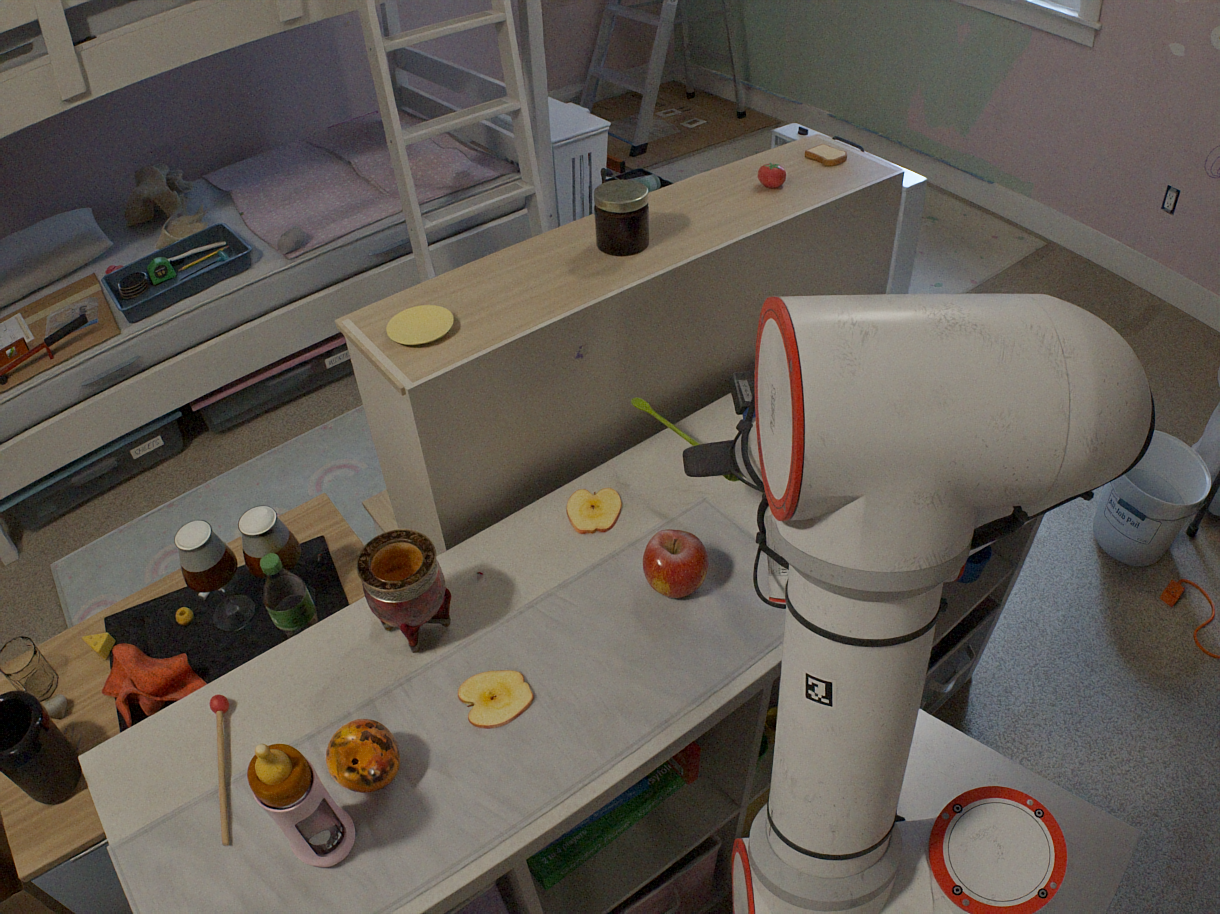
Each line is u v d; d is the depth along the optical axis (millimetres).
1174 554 2022
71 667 1333
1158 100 2565
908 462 407
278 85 3308
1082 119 2861
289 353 2448
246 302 2324
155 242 2519
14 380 2008
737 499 1172
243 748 912
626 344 1193
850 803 527
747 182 1361
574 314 1102
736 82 3971
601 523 1141
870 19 3416
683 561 1014
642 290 1156
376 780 838
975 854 603
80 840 1099
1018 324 410
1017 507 449
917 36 3274
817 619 481
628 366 1220
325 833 780
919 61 3332
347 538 1544
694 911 1449
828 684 492
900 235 2458
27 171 2805
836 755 512
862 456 405
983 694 1780
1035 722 1716
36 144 2774
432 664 994
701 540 1120
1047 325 410
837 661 483
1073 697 1750
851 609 464
